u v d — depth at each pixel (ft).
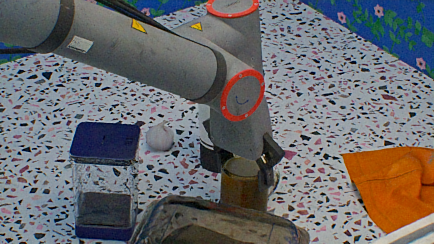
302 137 7.462
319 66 8.206
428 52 8.064
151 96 7.810
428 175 7.136
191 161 7.204
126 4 6.058
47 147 7.280
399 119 7.672
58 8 4.867
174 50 5.377
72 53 5.027
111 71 5.246
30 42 4.883
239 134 6.392
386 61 8.293
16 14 4.784
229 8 6.080
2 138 7.346
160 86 5.450
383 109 7.767
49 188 6.929
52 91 7.823
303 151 7.332
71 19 4.906
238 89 5.675
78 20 4.947
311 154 7.308
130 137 6.420
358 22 8.549
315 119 7.641
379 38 8.419
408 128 7.587
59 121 7.526
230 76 5.638
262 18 8.765
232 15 6.015
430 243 3.182
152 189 6.953
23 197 6.849
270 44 8.443
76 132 6.437
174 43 5.395
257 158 6.414
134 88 7.887
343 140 7.448
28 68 8.059
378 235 6.661
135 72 5.281
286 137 7.456
